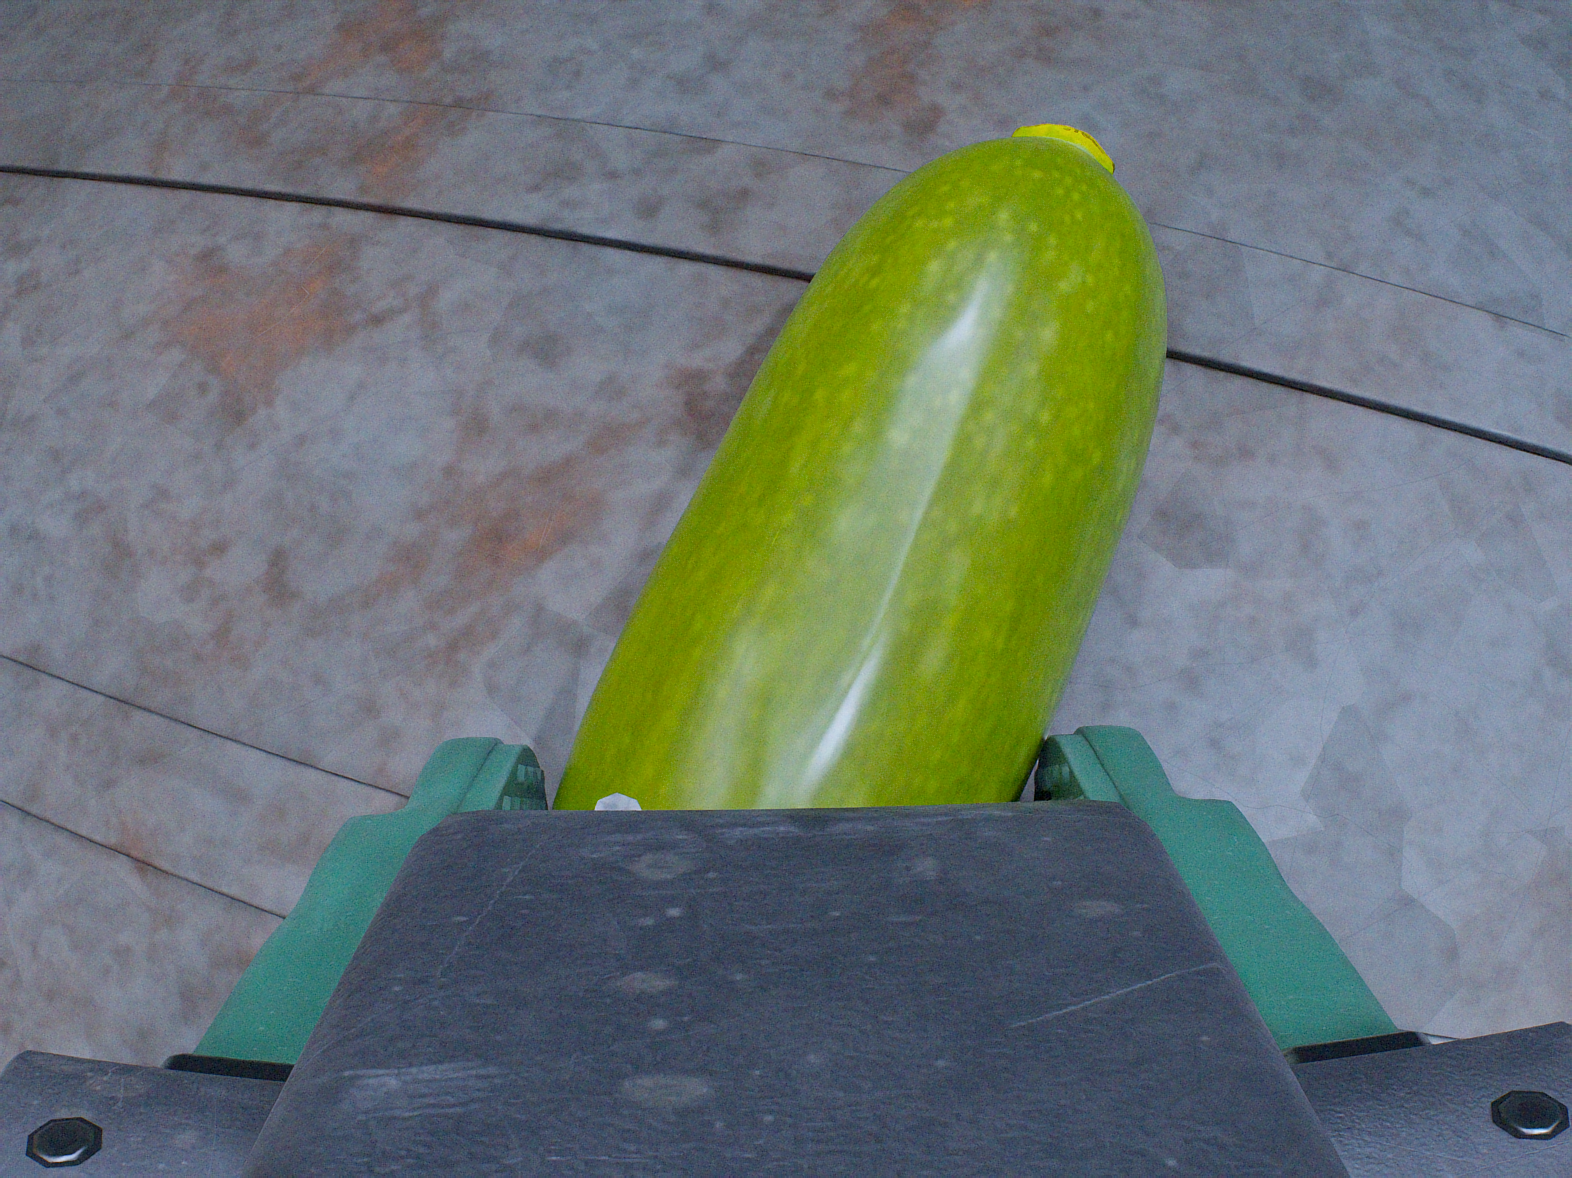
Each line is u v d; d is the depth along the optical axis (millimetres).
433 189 209
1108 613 183
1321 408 191
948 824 52
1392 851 170
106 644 190
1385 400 188
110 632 190
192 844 176
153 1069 65
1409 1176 56
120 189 219
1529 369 189
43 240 216
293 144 214
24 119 224
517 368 200
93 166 217
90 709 184
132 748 181
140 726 182
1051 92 212
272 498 196
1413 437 189
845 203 203
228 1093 64
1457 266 198
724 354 199
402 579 190
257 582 192
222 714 185
